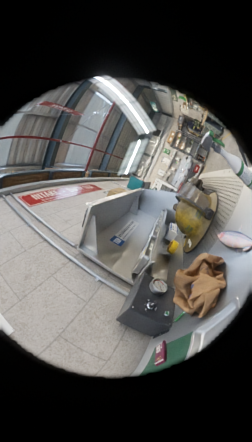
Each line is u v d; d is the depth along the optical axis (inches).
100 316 18.52
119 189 47.88
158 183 234.91
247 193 10.09
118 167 259.31
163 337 13.11
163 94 111.65
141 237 42.24
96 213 27.07
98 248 30.41
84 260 28.09
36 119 65.10
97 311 19.17
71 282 22.25
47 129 82.25
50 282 20.38
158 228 37.31
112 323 17.99
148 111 206.78
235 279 7.94
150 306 15.53
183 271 16.76
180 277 13.48
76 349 12.02
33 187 46.73
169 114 189.39
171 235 45.11
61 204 45.14
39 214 35.34
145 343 15.60
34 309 14.88
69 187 62.22
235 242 9.85
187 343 7.73
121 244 35.03
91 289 22.61
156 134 223.47
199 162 186.82
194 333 7.33
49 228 31.58
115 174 129.26
